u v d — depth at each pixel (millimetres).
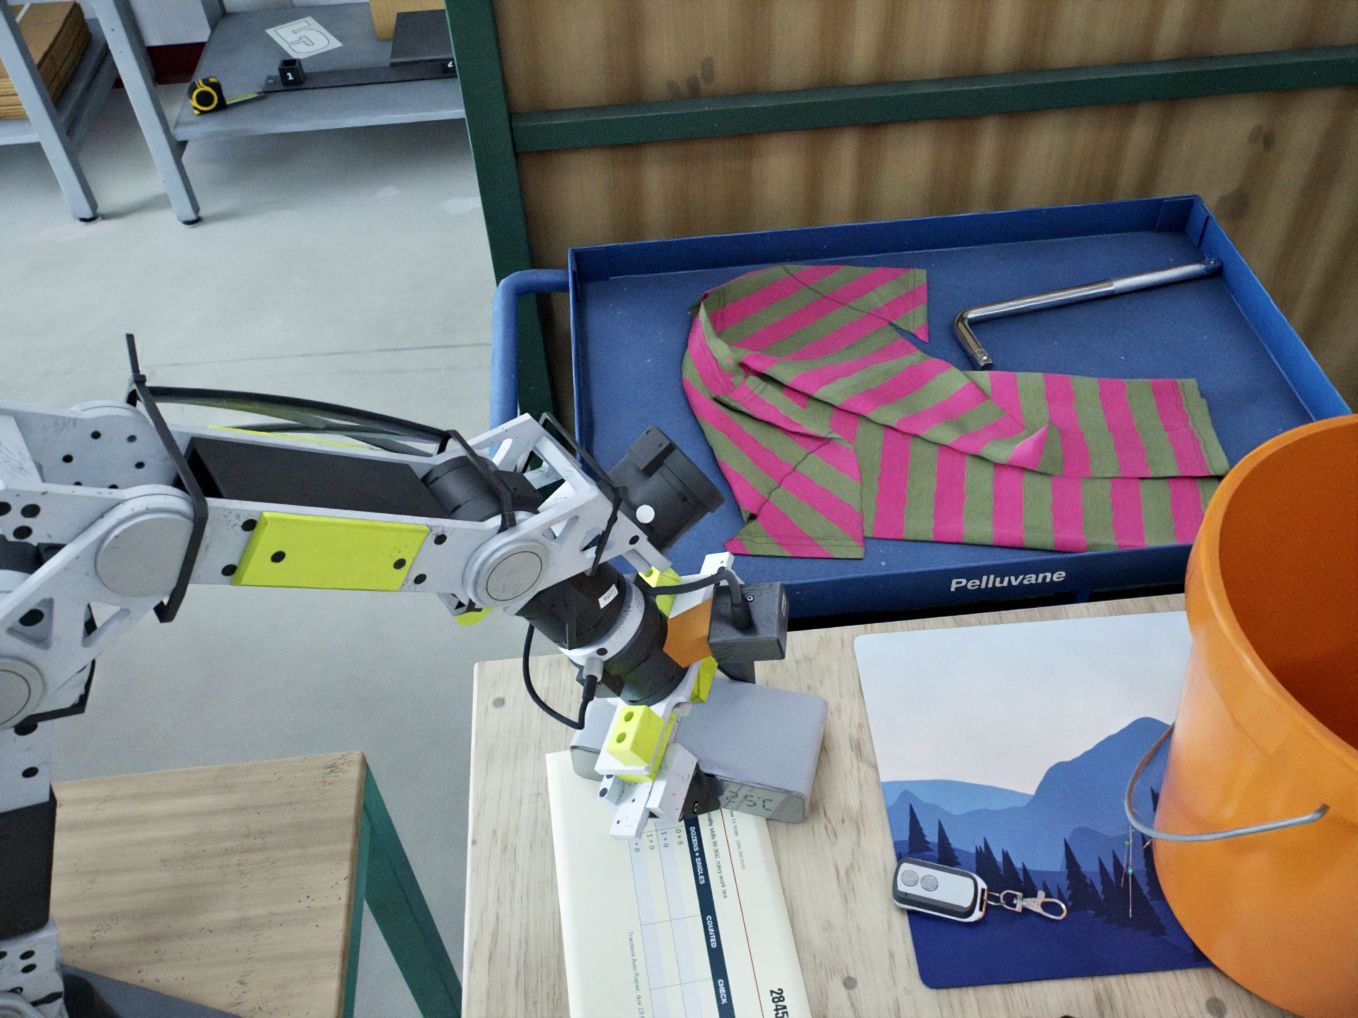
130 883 805
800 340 1170
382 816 910
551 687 892
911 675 884
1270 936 657
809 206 1277
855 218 1292
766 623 702
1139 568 939
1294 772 541
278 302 2672
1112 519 995
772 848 796
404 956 1038
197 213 2881
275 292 2698
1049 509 1006
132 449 528
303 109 2860
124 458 528
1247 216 1337
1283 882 615
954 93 1172
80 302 2701
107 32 2544
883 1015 720
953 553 980
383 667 1974
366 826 866
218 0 3193
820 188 1262
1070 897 763
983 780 822
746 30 1134
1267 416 1076
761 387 1115
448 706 1916
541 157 1208
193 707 1934
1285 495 674
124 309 2676
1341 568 722
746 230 1291
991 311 1173
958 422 1074
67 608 479
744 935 756
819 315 1196
